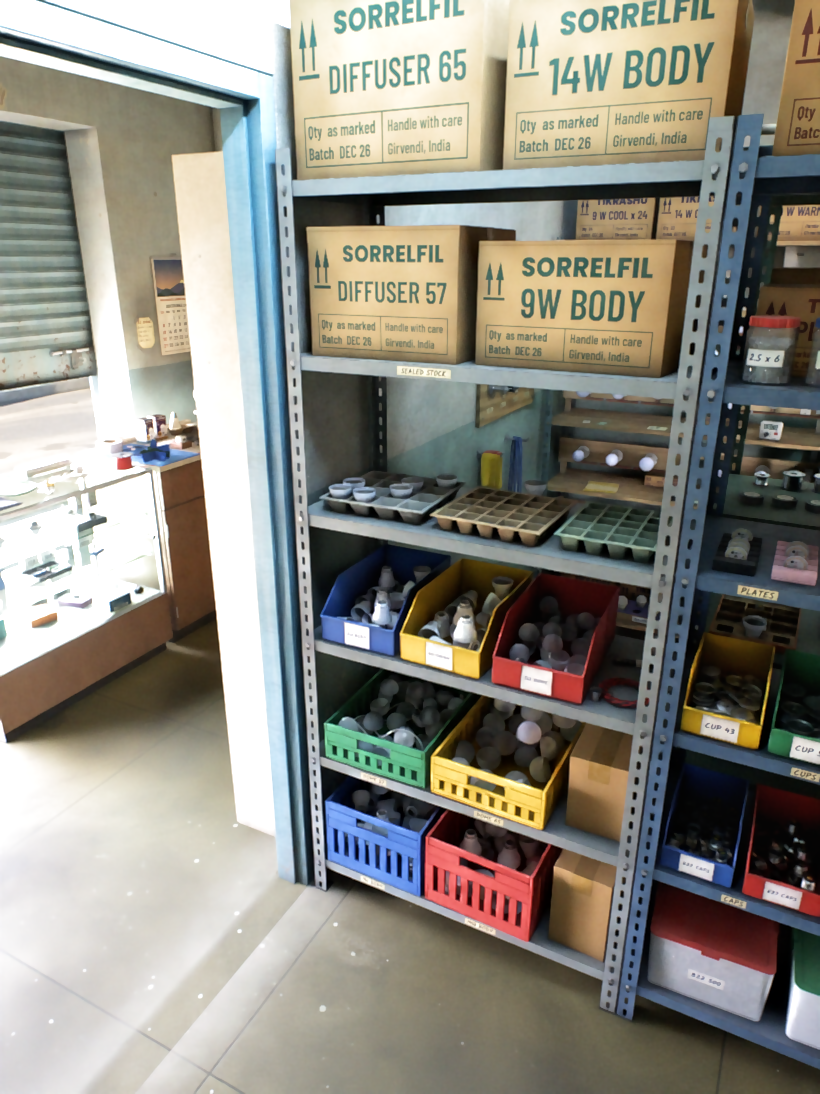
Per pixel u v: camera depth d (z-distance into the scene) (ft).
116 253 12.821
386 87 4.799
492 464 9.539
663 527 4.806
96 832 8.230
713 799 6.009
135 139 12.784
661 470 11.948
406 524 5.859
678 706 5.548
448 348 5.208
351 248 5.293
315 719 6.781
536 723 6.986
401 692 7.559
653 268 4.486
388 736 6.886
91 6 3.907
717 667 5.744
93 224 12.742
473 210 8.364
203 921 7.131
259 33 5.006
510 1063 5.880
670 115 4.213
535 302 4.885
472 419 9.316
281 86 5.279
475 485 9.766
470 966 6.683
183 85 4.675
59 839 8.131
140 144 12.891
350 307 5.438
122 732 9.959
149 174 13.159
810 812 5.816
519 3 4.356
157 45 4.311
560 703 5.583
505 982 6.536
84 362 13.614
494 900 6.583
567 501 6.012
